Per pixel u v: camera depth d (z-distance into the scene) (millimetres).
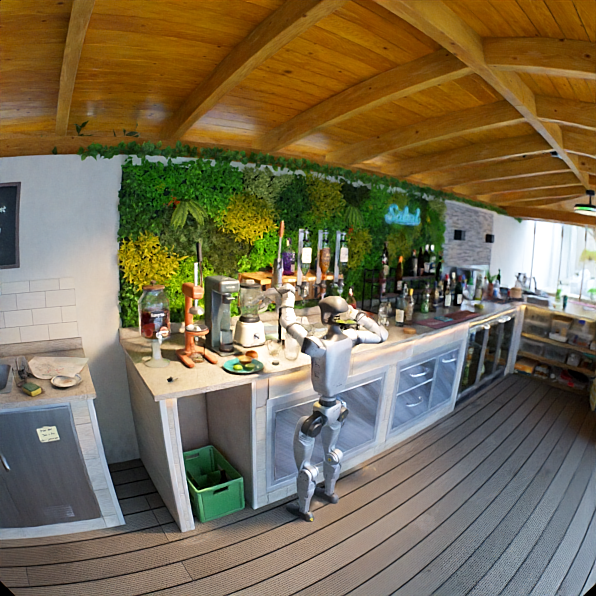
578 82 1277
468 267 4373
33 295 1765
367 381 2348
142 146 2006
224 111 2280
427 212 3819
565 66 984
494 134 2637
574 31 839
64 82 1230
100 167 1901
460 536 1649
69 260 1889
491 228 4866
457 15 1136
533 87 1644
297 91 2054
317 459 2203
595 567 1034
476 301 3881
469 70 1401
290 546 1666
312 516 1882
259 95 2080
